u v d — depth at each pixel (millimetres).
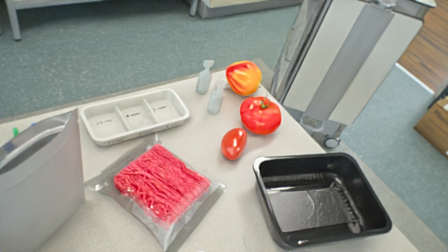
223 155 726
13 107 1676
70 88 1838
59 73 1891
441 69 2892
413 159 2076
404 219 1761
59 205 496
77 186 539
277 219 650
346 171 735
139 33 2290
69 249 536
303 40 1558
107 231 568
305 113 1702
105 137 685
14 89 1750
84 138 677
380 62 1457
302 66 1538
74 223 564
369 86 1544
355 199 712
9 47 1936
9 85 1759
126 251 554
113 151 672
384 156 2037
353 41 1400
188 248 579
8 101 1693
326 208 693
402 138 2183
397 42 1385
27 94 1747
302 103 1676
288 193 696
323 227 663
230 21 2651
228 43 2451
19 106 1688
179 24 2467
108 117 720
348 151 1997
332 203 704
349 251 644
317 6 1446
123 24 2315
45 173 420
